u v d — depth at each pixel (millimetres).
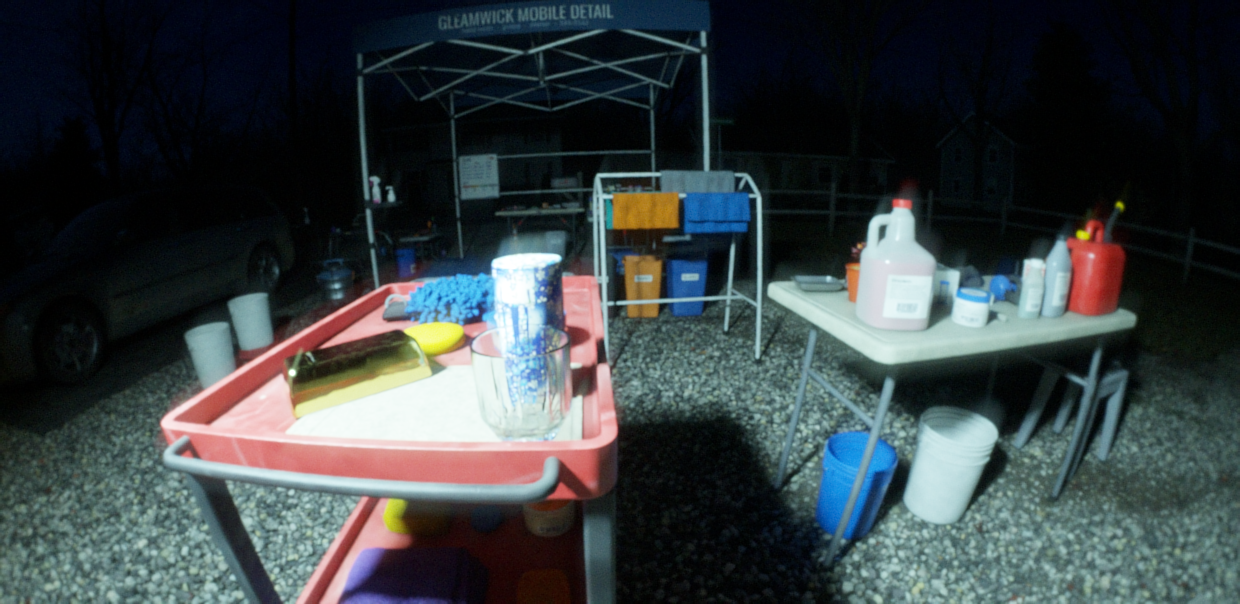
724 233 2636
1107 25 8098
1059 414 1441
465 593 554
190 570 1003
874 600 952
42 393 1983
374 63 3723
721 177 2549
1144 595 565
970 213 21087
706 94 3451
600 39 4989
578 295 903
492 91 6177
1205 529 577
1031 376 2038
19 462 1228
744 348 2850
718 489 1514
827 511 1226
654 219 2431
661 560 1219
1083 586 727
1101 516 924
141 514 1185
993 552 997
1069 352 2304
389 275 5868
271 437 327
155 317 3108
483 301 728
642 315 3588
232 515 392
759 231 2478
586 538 365
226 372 2353
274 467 333
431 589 551
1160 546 667
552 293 423
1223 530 504
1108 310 856
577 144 40189
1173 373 1633
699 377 2470
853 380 2289
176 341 3219
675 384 2407
